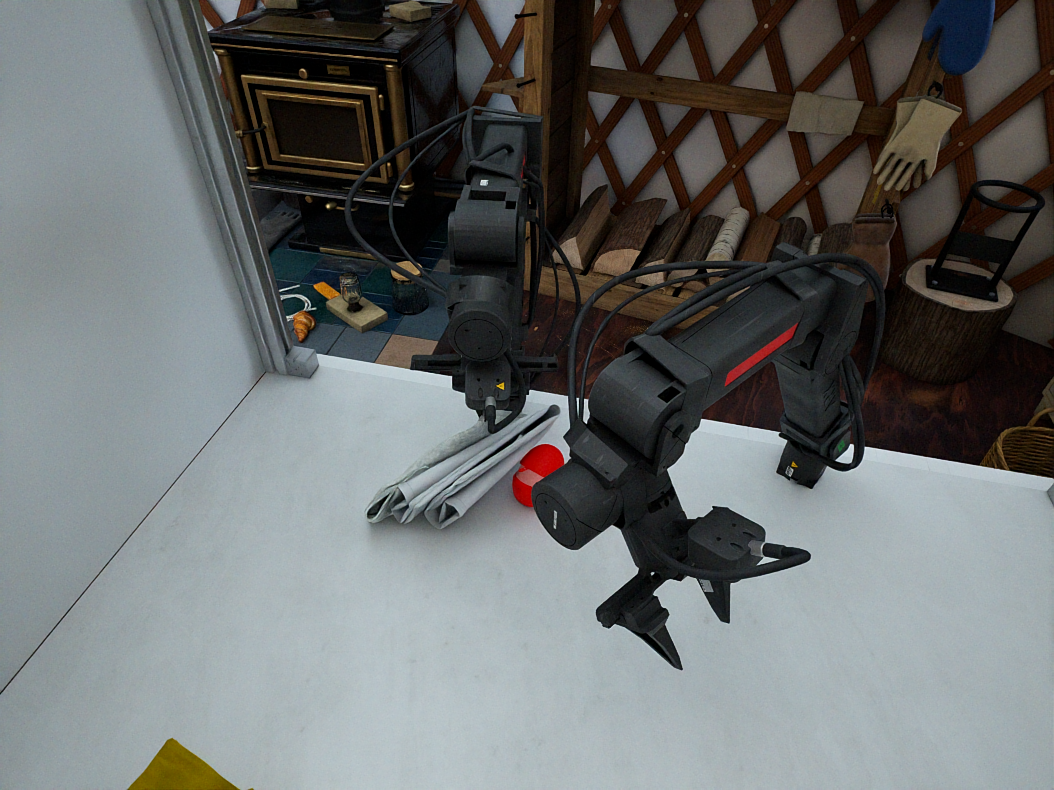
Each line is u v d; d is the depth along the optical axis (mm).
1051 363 2402
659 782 663
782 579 838
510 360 725
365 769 667
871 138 2464
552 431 1024
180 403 921
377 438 1007
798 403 785
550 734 695
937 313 2156
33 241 666
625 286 2525
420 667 746
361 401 1067
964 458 2047
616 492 527
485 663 750
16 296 658
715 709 717
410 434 1014
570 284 2586
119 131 745
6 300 648
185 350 913
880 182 1861
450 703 717
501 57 2850
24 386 683
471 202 659
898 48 2291
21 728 690
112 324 781
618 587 825
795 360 665
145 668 739
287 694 721
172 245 855
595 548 867
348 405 1059
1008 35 2107
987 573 850
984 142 2292
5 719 697
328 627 779
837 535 889
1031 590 832
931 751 689
